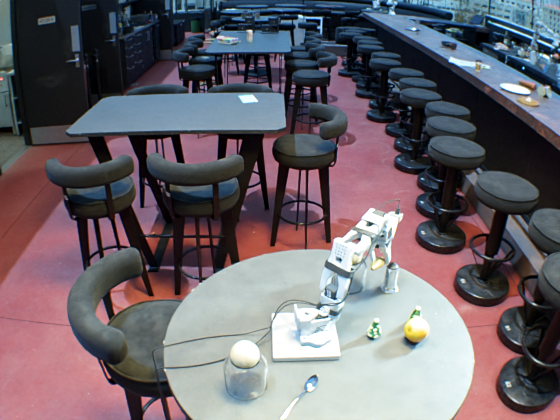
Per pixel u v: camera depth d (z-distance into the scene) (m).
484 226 3.618
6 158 4.864
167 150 4.963
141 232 2.971
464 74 3.929
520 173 3.462
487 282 2.846
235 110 2.851
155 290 2.903
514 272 3.053
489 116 4.020
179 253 2.715
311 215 3.762
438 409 0.950
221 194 2.382
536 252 2.954
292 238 3.462
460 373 1.042
